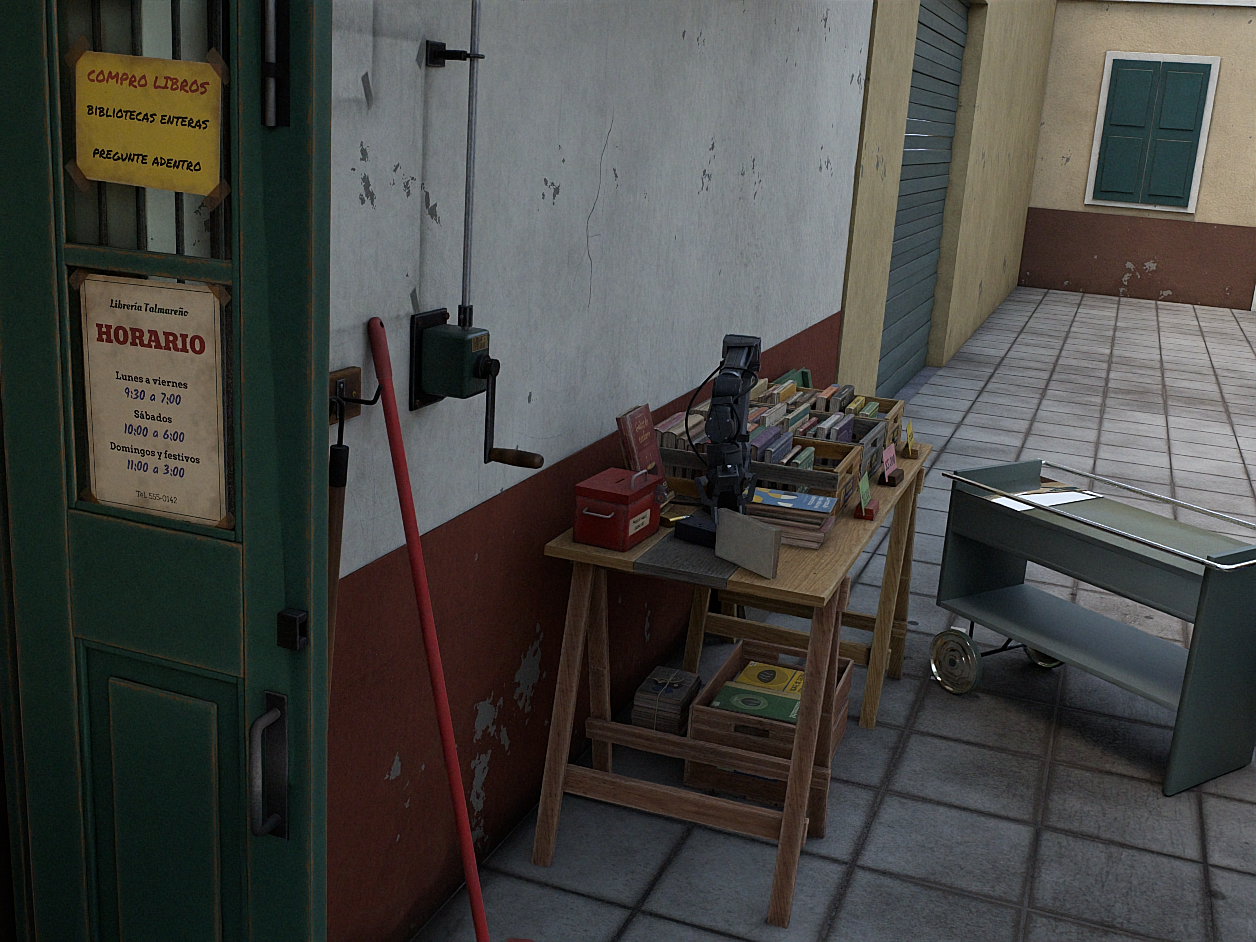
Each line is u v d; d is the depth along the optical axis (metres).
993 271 12.582
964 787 3.536
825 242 5.491
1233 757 3.702
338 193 2.084
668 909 2.903
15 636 1.933
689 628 4.042
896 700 4.050
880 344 7.062
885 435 3.753
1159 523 3.853
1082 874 3.151
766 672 3.732
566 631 3.024
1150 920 2.980
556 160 2.842
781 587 2.701
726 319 4.271
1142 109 14.755
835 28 5.080
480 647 2.843
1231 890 3.122
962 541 4.153
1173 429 8.256
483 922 2.425
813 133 5.002
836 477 3.121
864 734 3.808
